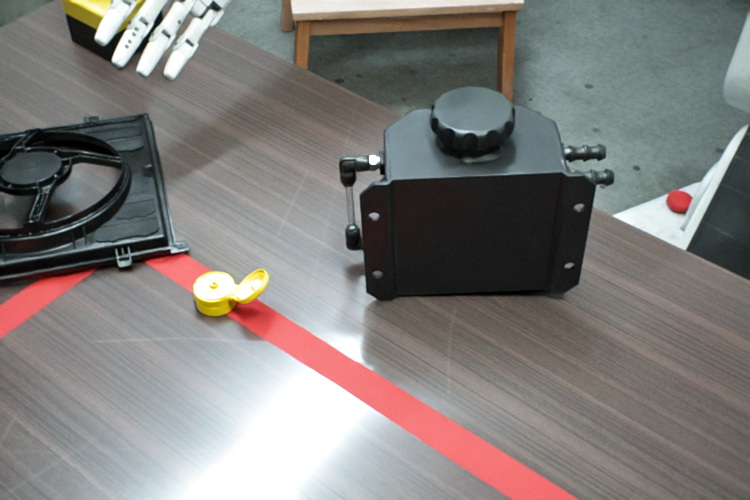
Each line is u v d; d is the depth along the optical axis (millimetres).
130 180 743
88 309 670
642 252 725
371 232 630
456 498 568
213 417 606
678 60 2363
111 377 627
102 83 869
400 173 606
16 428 596
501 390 627
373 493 569
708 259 1034
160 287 687
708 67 2343
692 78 2306
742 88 973
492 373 637
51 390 618
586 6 2543
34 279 689
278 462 583
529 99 2227
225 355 643
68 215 739
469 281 675
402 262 659
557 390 628
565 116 2182
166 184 769
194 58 903
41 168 720
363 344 652
